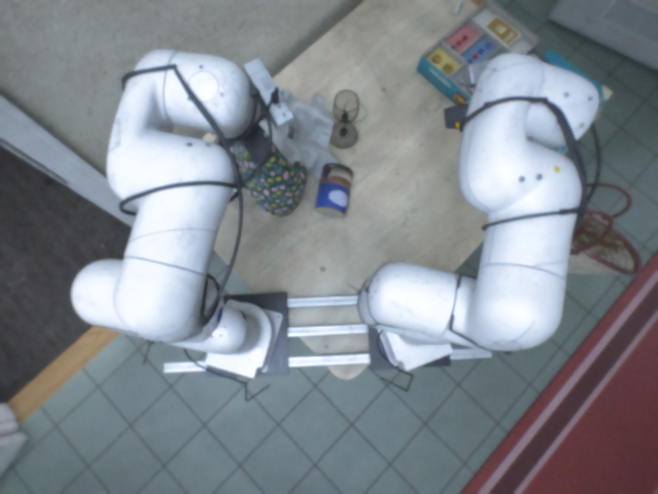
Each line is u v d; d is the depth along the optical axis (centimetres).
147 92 40.7
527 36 108.4
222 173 40.8
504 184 38.7
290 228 100.0
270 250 98.6
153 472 153.4
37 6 57.7
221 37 88.6
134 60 76.2
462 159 42.4
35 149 72.7
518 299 36.9
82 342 164.4
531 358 165.0
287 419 158.4
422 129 106.9
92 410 158.3
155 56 41.7
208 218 40.0
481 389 161.9
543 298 36.7
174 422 157.6
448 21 115.2
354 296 94.1
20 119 66.0
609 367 164.0
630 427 158.7
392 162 104.6
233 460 154.7
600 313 169.7
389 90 109.6
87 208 178.0
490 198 39.9
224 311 65.7
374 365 89.9
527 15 205.2
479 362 164.4
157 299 36.6
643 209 181.0
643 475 154.7
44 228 175.6
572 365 164.1
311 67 111.0
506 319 37.3
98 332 165.4
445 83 105.8
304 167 91.8
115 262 47.8
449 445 156.8
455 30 108.5
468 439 157.4
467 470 154.8
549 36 202.3
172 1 73.2
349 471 154.2
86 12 63.3
